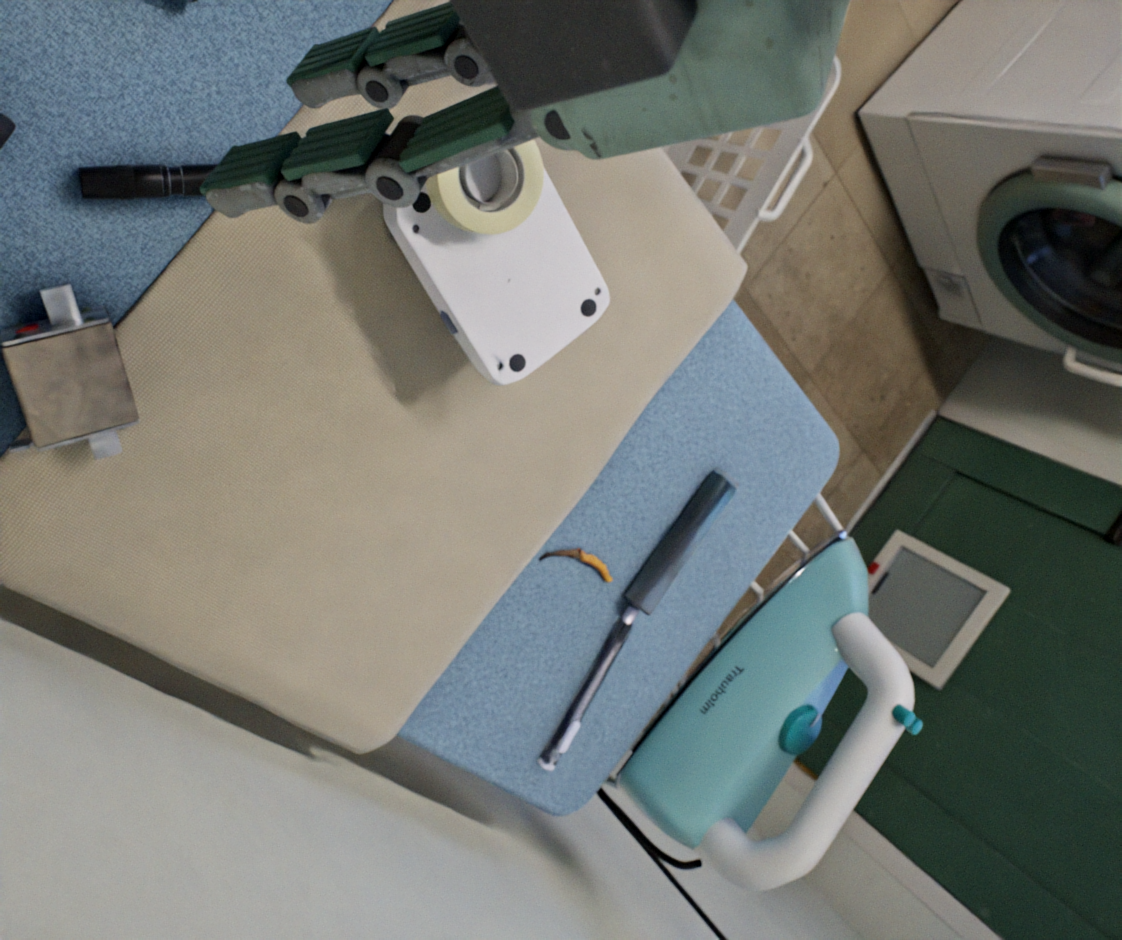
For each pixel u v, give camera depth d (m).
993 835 1.758
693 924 0.961
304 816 0.546
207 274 0.455
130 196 0.417
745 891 1.320
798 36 0.176
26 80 0.395
